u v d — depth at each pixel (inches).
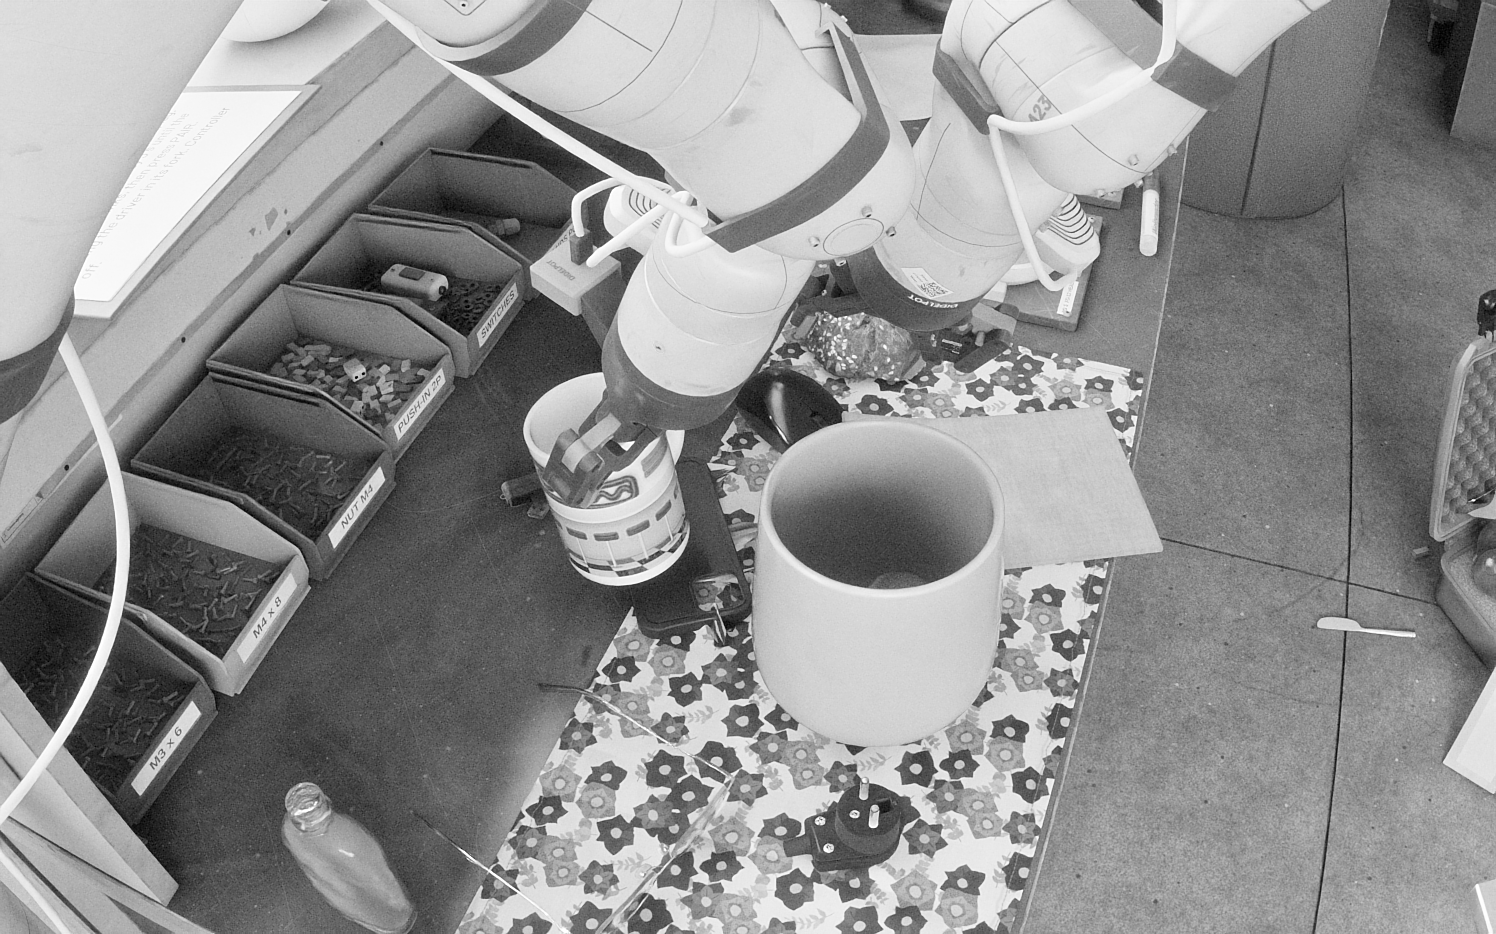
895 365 38.36
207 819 29.09
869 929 26.39
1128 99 16.33
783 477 27.80
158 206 22.64
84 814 24.06
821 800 28.79
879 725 27.63
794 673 27.59
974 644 26.87
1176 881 57.93
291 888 27.72
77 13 7.93
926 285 23.53
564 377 39.90
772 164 16.49
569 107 14.24
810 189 16.98
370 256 43.50
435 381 38.27
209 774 30.03
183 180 23.25
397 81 29.29
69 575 32.65
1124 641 68.58
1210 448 78.74
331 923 27.06
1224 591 70.47
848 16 57.44
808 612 25.98
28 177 8.83
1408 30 124.44
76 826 25.49
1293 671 66.06
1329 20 82.08
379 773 29.94
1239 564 71.80
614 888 27.48
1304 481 76.15
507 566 34.47
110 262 21.40
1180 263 92.87
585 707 31.03
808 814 28.55
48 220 9.37
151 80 9.02
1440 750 61.17
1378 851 57.47
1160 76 15.77
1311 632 67.82
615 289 26.26
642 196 24.64
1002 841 27.67
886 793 27.28
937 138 20.45
